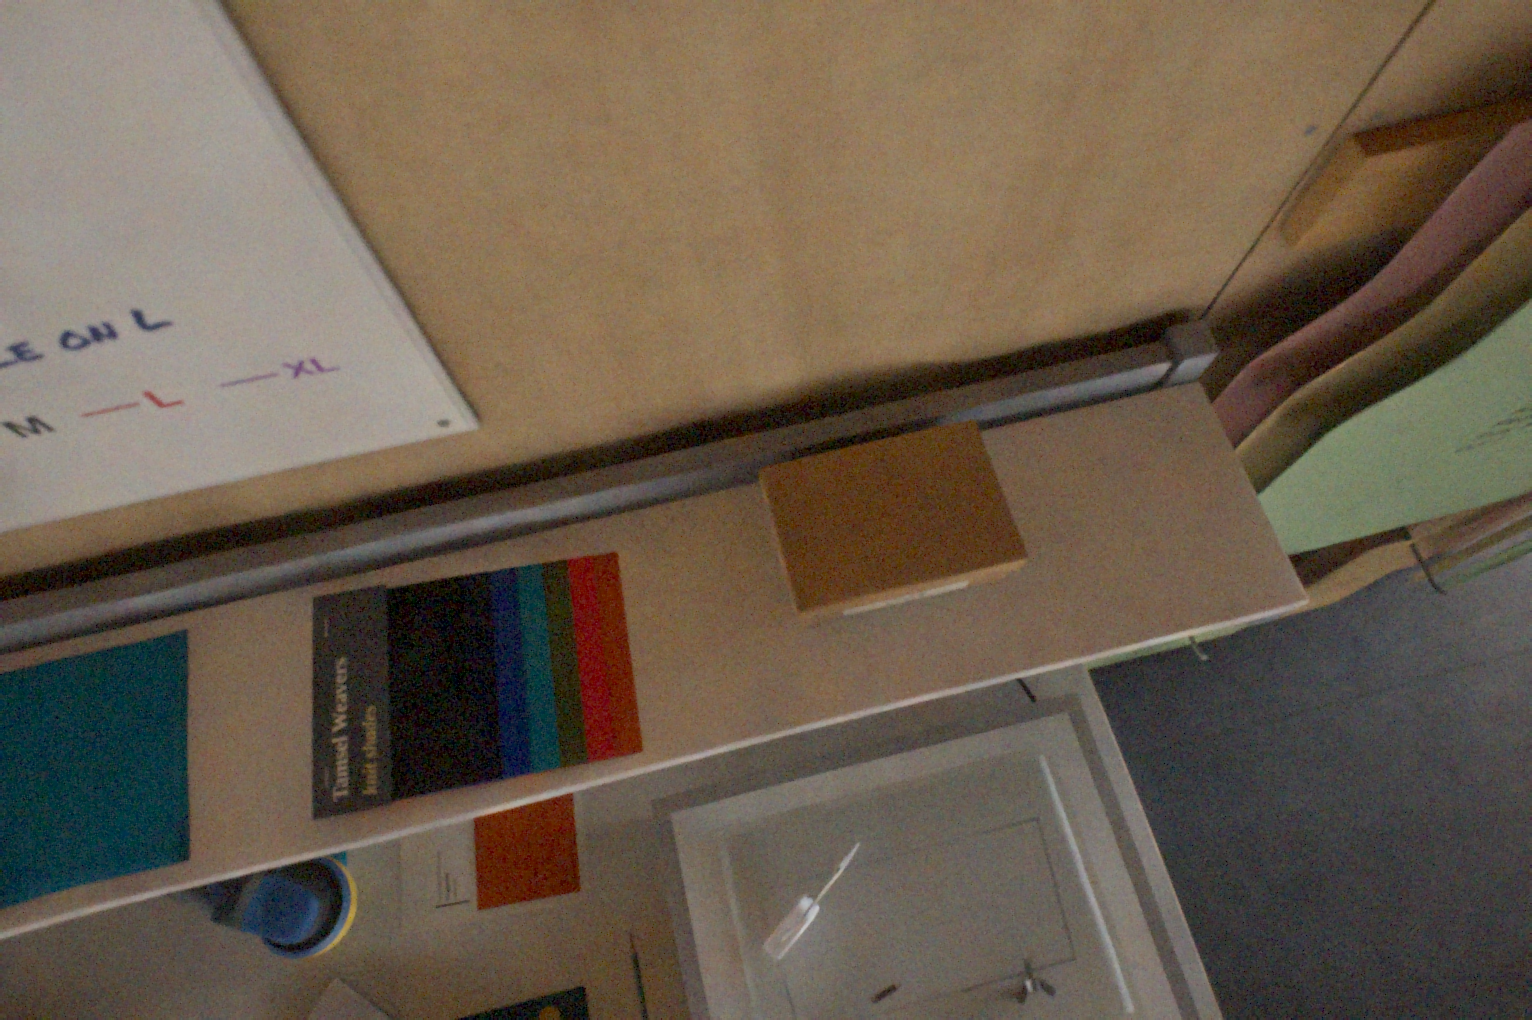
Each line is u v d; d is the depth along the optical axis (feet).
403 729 2.050
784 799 3.293
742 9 1.267
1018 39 1.433
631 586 2.214
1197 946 5.866
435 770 2.014
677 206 1.575
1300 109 1.752
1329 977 5.782
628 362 1.963
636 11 1.231
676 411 2.200
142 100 1.148
